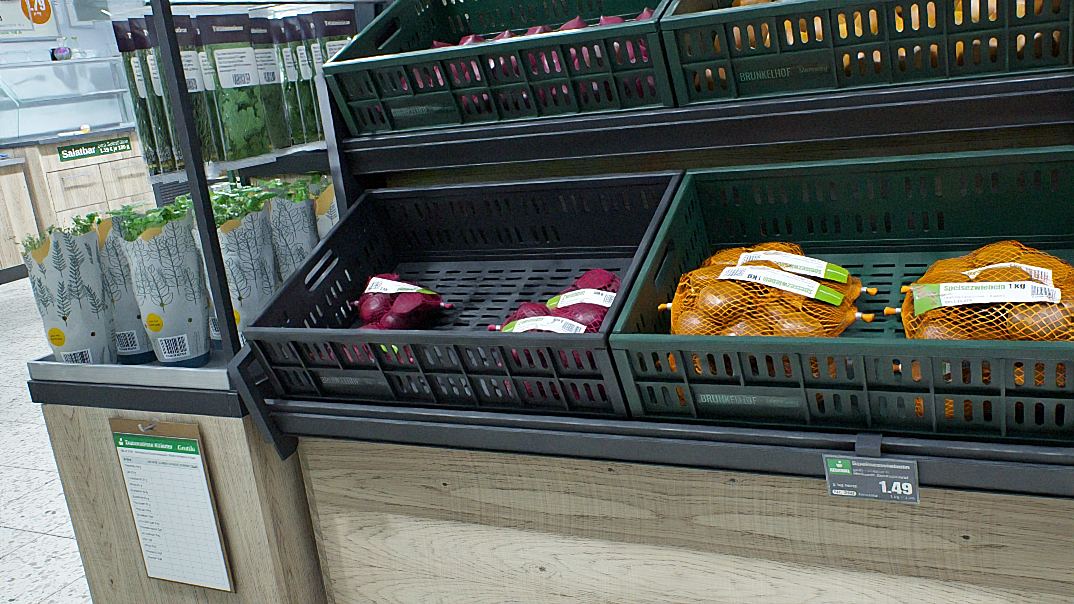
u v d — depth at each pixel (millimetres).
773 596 1316
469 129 1592
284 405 1524
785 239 1481
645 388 1245
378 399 1459
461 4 1913
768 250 1374
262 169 2238
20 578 2208
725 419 1219
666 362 1202
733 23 1339
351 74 1636
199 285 1793
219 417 1590
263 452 1617
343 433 1507
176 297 1756
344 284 1675
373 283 1651
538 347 1268
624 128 1472
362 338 1373
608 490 1385
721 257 1394
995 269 1079
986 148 1367
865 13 1266
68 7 7435
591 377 1264
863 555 1243
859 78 1325
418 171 1791
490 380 1347
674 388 1226
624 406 1267
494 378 1341
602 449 1304
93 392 1714
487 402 1380
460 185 1651
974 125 1279
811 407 1163
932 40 1258
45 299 1732
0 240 6249
